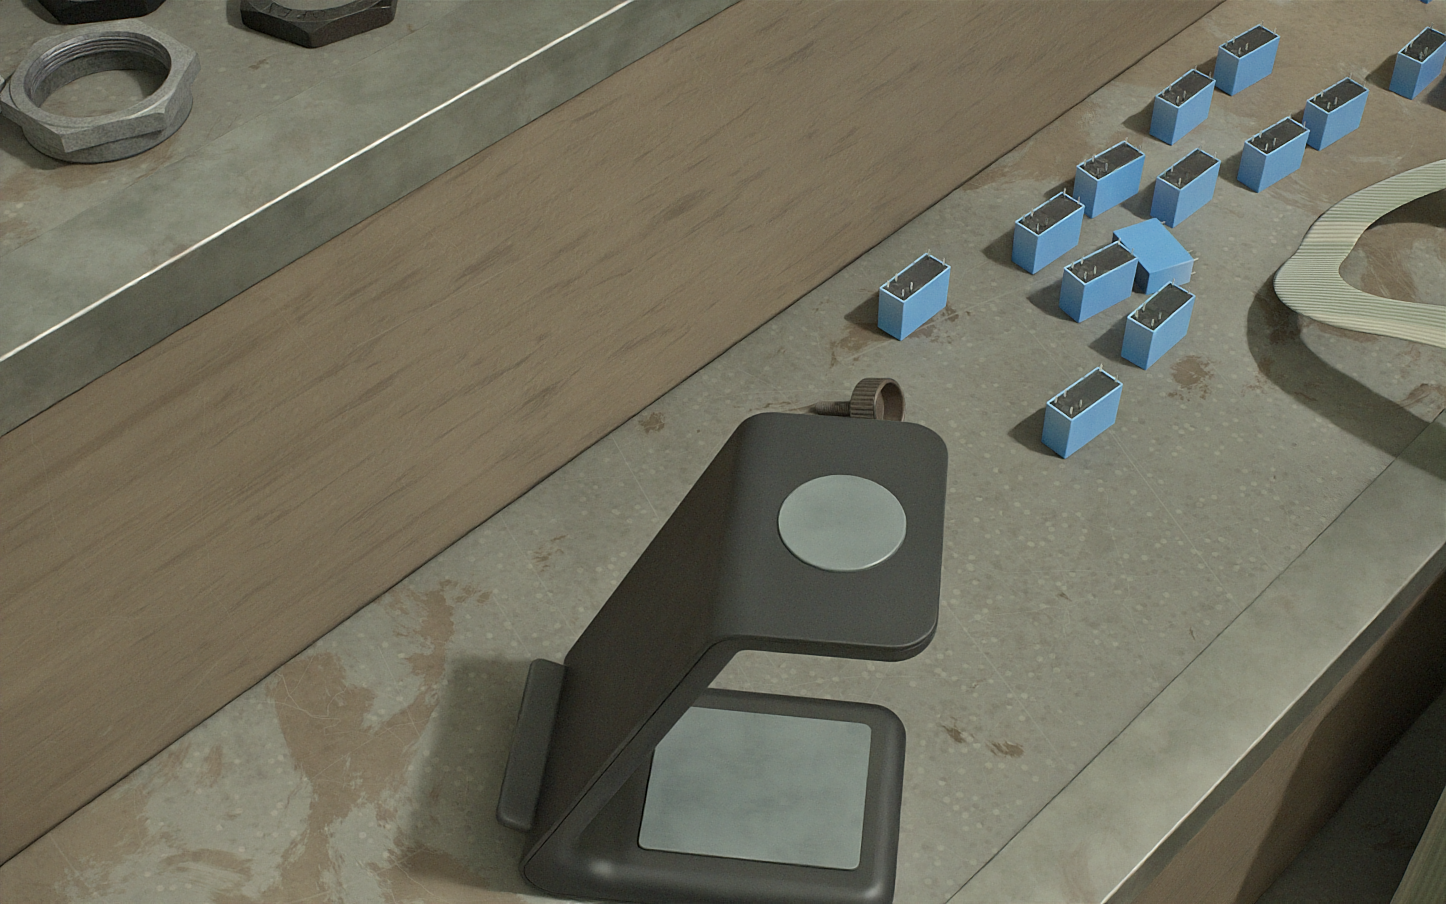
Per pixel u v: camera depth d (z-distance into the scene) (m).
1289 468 0.736
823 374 0.769
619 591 0.618
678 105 0.666
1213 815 0.657
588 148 0.642
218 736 0.652
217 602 0.624
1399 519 0.716
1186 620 0.686
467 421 0.671
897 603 0.511
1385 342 0.783
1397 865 0.831
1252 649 0.676
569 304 0.679
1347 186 0.850
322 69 0.594
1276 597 0.691
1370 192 0.831
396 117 0.575
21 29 0.610
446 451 0.672
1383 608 0.688
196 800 0.635
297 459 0.617
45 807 0.613
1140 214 0.836
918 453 0.547
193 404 0.570
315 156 0.563
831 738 0.635
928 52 0.765
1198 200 0.833
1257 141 0.838
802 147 0.735
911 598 0.512
